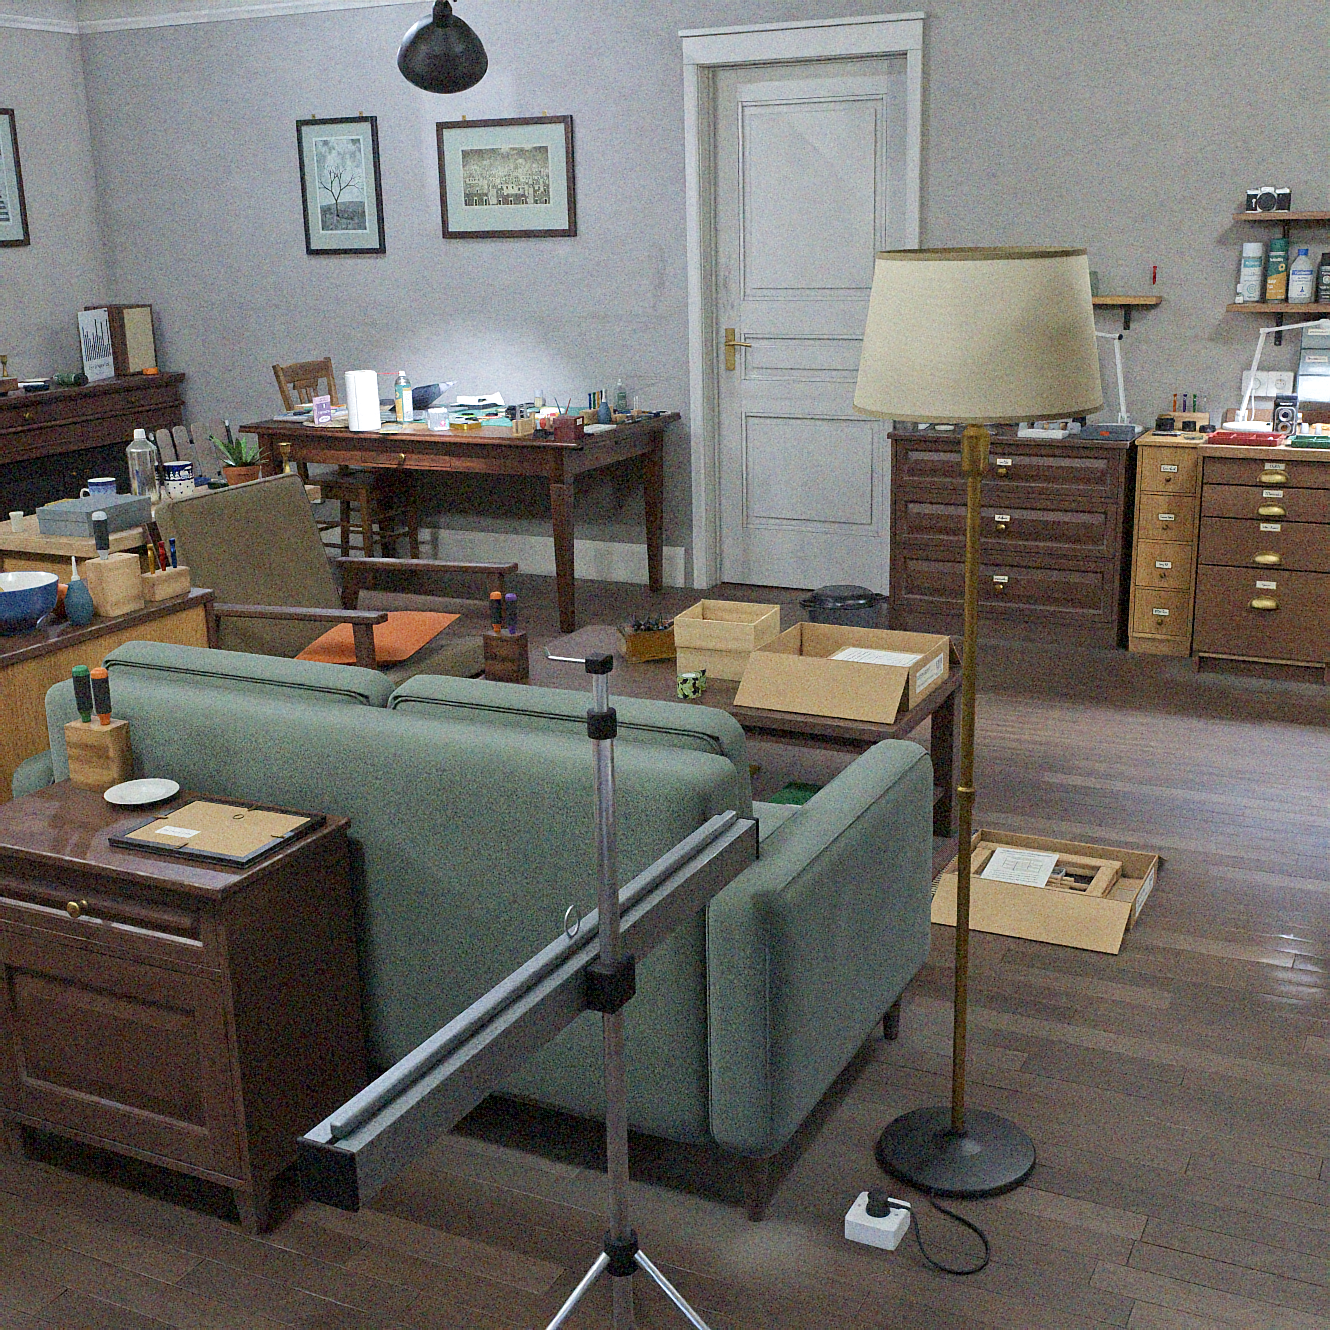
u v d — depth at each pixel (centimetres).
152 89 767.9
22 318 766.4
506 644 407.2
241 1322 244.9
